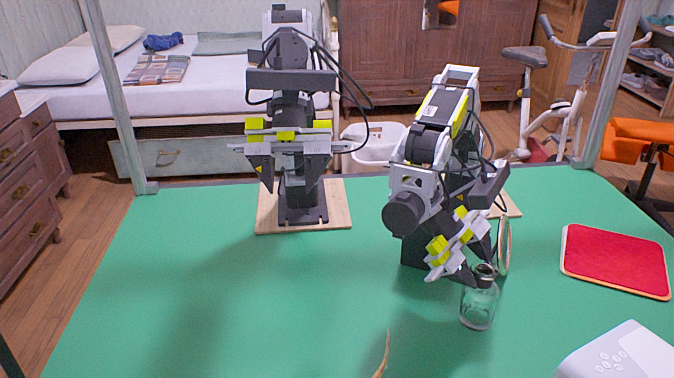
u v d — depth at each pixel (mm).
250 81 628
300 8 3895
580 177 1342
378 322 890
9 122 2053
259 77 627
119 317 914
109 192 2930
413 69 3630
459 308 917
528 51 2449
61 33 3487
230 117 2818
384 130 3134
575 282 973
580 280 977
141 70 2950
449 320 891
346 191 1302
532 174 1362
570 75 4719
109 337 872
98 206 2793
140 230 1163
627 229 1126
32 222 2192
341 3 3388
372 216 1195
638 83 4051
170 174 2975
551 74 3498
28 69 2723
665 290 936
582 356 712
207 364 816
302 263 1042
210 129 3266
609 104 1280
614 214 1180
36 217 2226
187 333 876
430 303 930
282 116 737
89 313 925
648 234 1107
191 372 802
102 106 2749
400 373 792
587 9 5585
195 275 1015
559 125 3669
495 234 1119
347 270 1019
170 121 2808
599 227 1135
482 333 862
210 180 3035
